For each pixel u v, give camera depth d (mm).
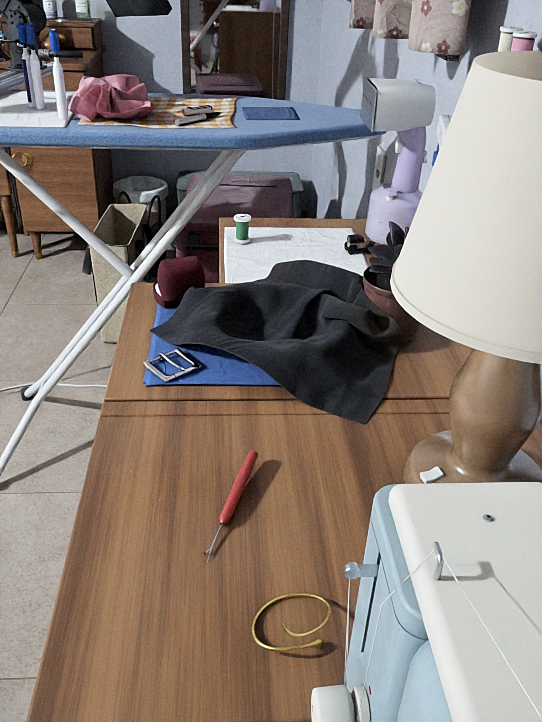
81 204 2647
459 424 567
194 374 765
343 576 538
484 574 260
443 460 612
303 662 474
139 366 781
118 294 1568
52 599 1412
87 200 2640
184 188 2770
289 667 471
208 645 483
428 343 846
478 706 216
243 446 667
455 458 603
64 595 514
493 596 252
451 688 224
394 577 270
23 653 1307
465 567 263
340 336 779
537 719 213
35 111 1360
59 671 463
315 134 1331
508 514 287
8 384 2052
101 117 1338
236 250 1163
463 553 268
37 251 2781
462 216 442
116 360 790
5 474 1722
